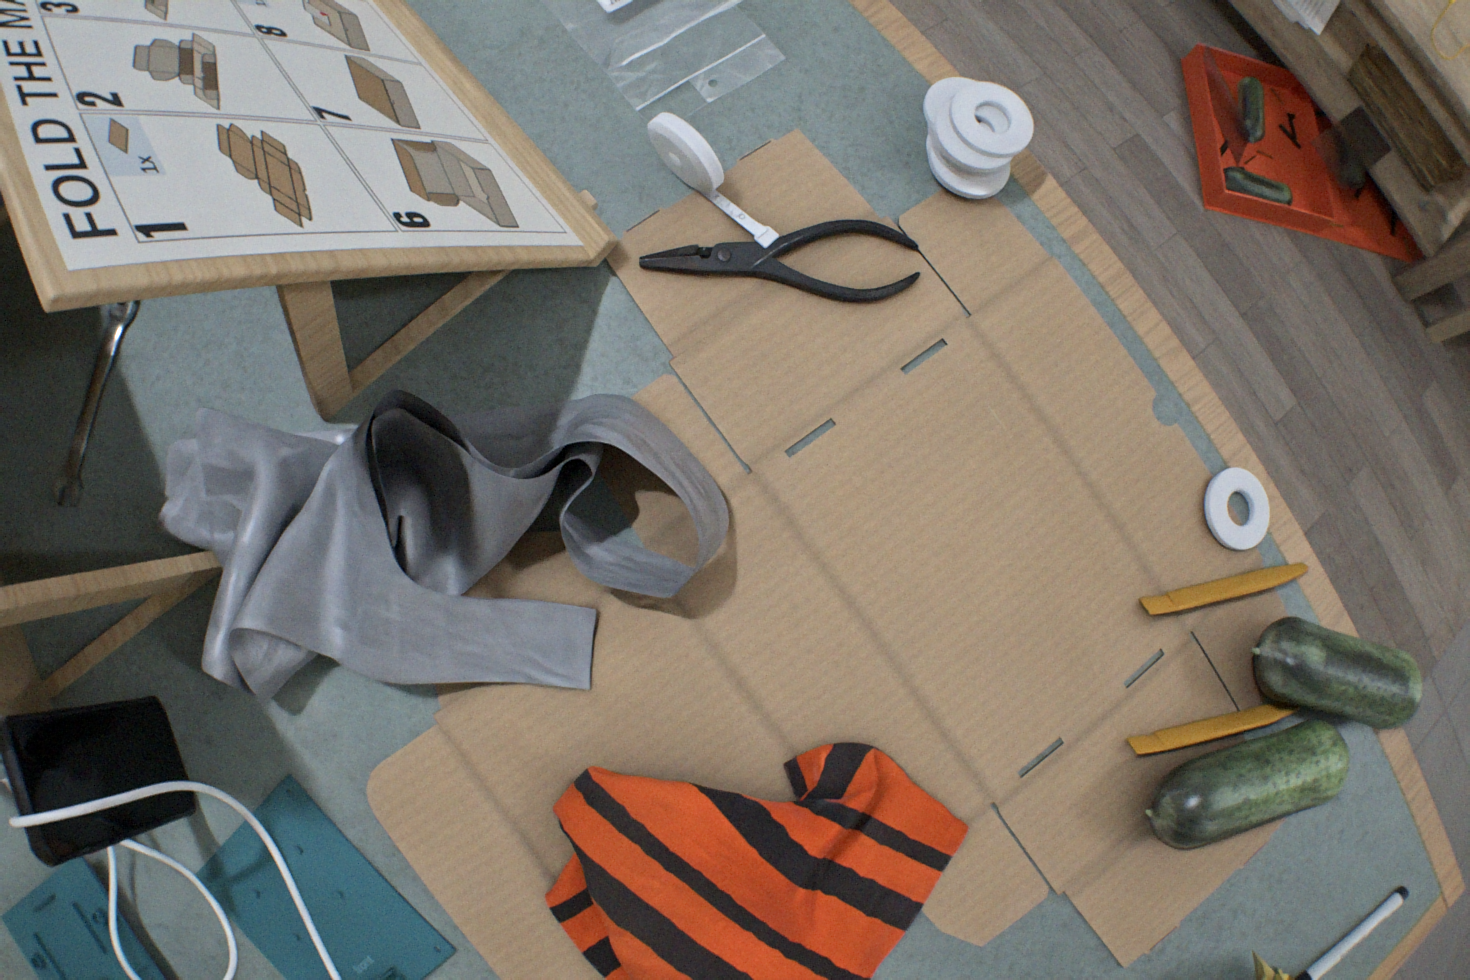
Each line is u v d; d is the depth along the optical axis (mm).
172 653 468
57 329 495
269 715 464
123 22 294
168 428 486
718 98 511
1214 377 1247
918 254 494
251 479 441
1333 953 431
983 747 459
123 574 398
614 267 493
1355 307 1265
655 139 473
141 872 450
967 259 494
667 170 504
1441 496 1222
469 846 453
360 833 456
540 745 460
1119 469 479
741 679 465
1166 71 1318
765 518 475
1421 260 1191
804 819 428
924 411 483
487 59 516
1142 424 482
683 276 492
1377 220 1285
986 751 459
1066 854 451
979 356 487
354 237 328
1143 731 459
